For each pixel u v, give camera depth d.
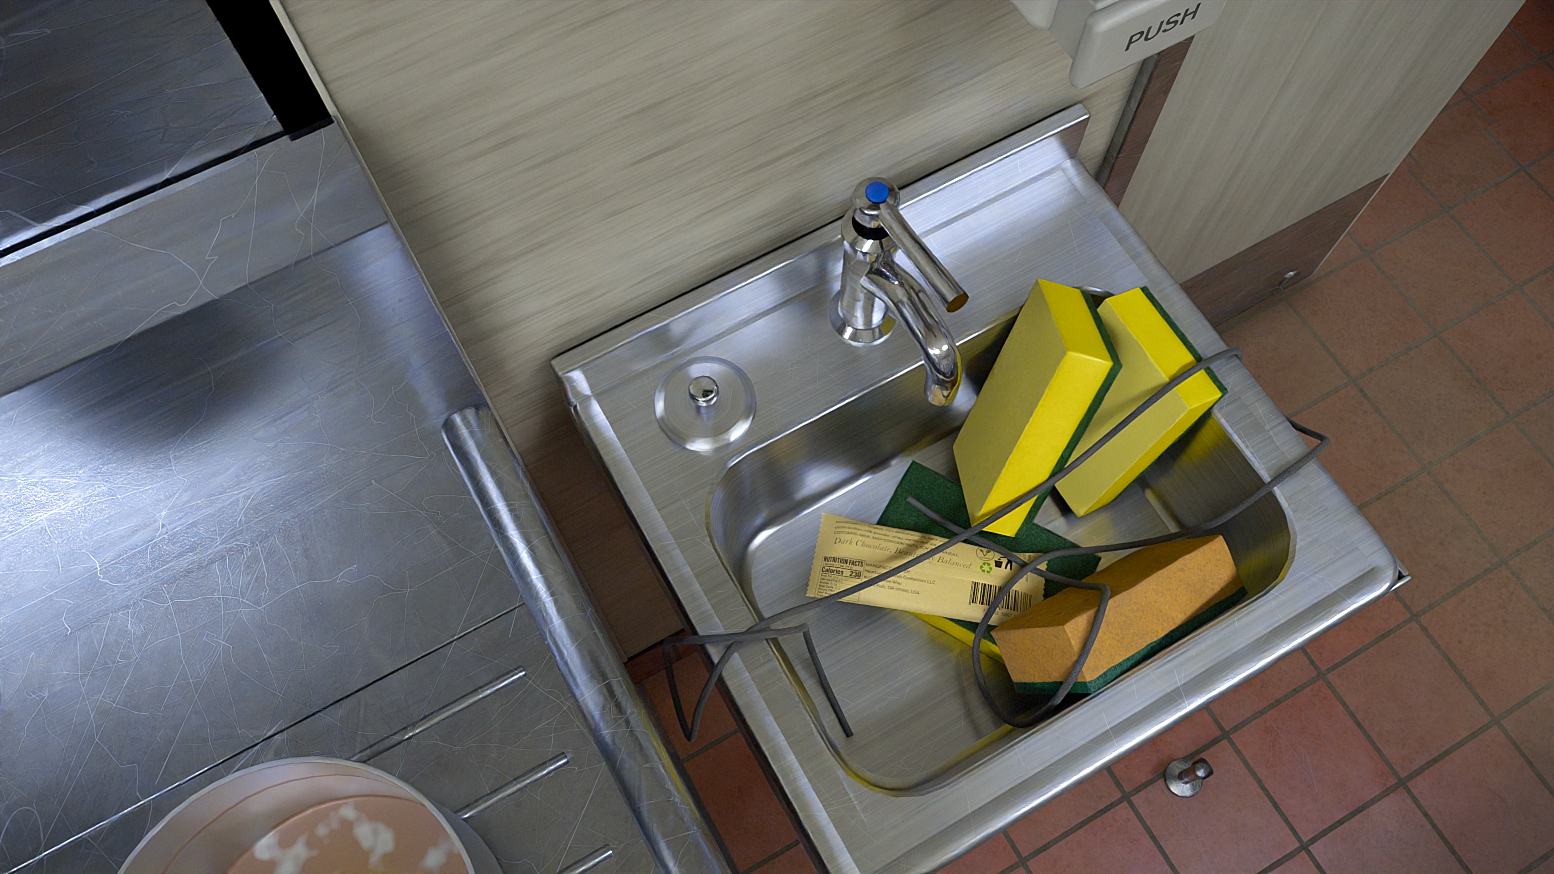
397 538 0.711
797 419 0.803
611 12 0.550
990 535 0.859
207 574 0.702
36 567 0.618
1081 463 0.798
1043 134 0.833
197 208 0.502
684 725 0.790
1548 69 1.950
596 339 0.773
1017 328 0.835
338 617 0.692
